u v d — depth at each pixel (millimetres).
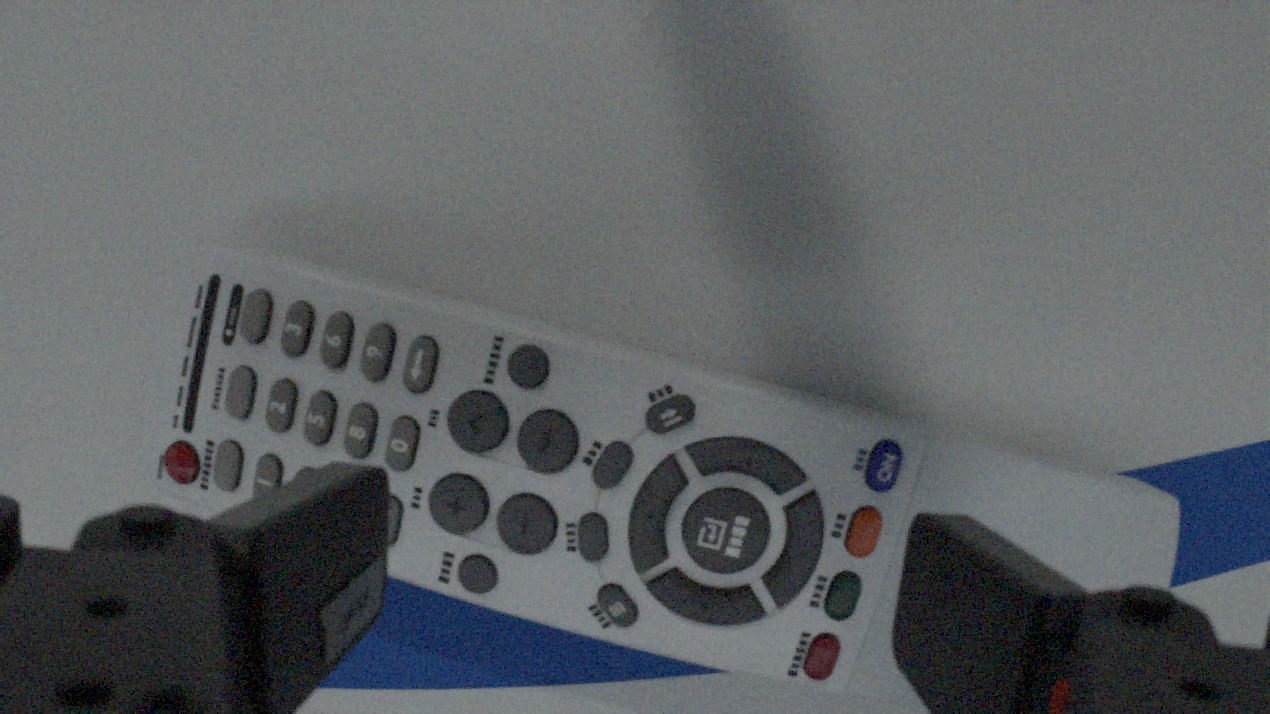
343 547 86
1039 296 151
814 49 152
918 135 152
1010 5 149
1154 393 150
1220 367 149
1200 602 151
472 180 158
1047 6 149
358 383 133
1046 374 152
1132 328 150
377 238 159
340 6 158
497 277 158
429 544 133
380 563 99
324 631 80
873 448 128
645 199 156
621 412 131
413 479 133
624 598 130
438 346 133
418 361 130
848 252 154
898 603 100
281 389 132
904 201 153
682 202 155
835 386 155
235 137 160
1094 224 150
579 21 155
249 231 161
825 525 129
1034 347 152
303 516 74
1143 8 147
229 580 62
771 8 153
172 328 137
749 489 132
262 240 161
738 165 154
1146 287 150
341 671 163
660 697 159
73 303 165
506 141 157
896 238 153
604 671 159
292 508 74
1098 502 127
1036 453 142
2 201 165
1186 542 150
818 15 152
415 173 158
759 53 153
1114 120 149
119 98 162
